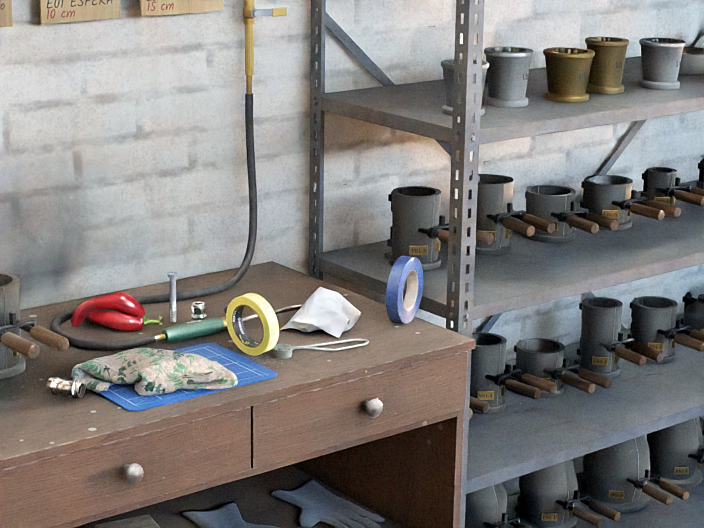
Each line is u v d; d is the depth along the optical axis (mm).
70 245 3158
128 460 2539
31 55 3014
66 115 3087
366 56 3492
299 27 3385
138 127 3201
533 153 3925
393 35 3554
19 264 3096
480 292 3258
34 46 3011
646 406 3698
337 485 3366
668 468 4182
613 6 3981
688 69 3754
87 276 3201
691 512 4032
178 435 2590
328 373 2776
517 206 3924
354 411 2821
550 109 3286
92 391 2673
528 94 3458
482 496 3734
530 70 3783
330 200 3547
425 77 3640
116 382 2665
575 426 3571
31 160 3062
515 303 3241
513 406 3687
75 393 2623
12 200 3061
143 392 2637
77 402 2622
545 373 3732
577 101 3366
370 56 3524
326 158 3514
